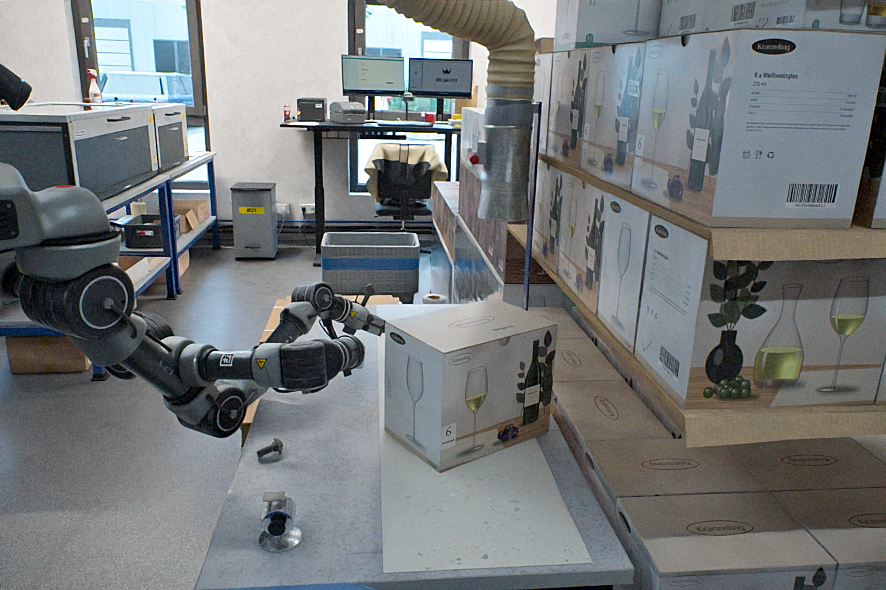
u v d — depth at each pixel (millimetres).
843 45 771
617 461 1238
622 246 1098
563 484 1170
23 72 5689
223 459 2803
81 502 2495
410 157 5446
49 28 5615
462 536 1026
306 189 6219
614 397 1492
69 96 5781
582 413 1414
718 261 830
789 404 901
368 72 5687
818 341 879
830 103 789
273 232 5785
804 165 807
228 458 2811
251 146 6058
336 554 981
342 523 1049
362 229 6382
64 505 2475
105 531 2343
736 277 839
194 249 6109
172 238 4752
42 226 943
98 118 3477
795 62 770
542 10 5986
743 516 1090
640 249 1026
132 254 4774
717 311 850
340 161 6179
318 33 5845
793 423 883
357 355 1267
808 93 782
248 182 5891
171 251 4679
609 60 1157
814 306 864
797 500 1137
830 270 851
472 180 2791
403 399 1246
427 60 5796
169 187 4650
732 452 1281
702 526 1062
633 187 1055
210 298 4797
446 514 1077
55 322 998
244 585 916
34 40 5629
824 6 825
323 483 1151
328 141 6116
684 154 884
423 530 1037
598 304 1220
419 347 1177
